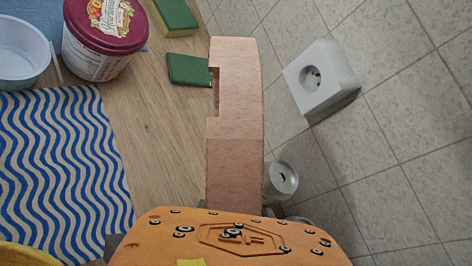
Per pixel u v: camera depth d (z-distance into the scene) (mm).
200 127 606
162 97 591
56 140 469
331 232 544
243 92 226
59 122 482
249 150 216
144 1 665
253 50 253
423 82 402
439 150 399
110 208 468
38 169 440
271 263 121
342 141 502
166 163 542
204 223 157
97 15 454
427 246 427
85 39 438
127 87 564
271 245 142
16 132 448
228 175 216
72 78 521
